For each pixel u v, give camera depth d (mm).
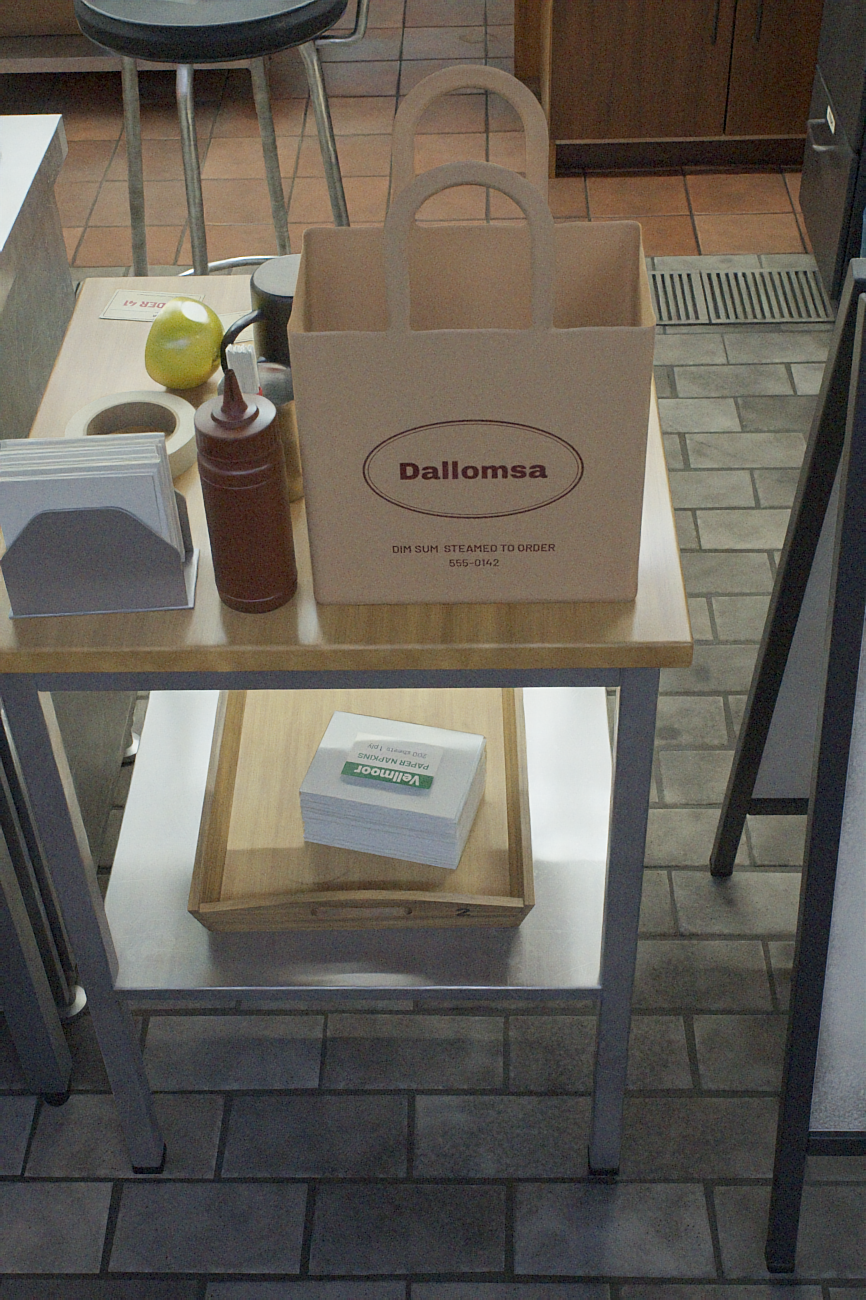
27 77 3931
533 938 1540
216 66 3655
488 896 1514
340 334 1075
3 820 1572
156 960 1536
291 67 3925
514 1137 1744
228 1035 1854
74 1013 1867
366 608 1227
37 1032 1688
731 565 2456
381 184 3446
